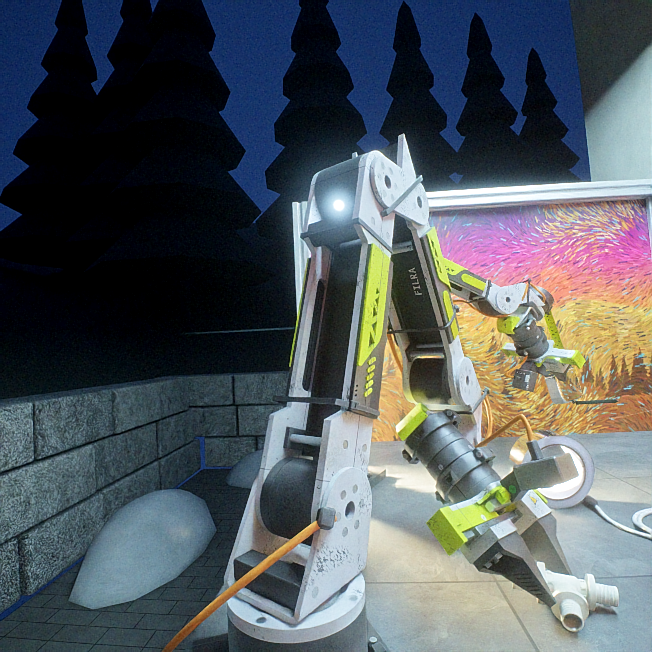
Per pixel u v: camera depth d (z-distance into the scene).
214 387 3.966
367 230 0.326
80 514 2.190
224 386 3.957
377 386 0.315
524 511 0.410
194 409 3.980
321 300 0.368
